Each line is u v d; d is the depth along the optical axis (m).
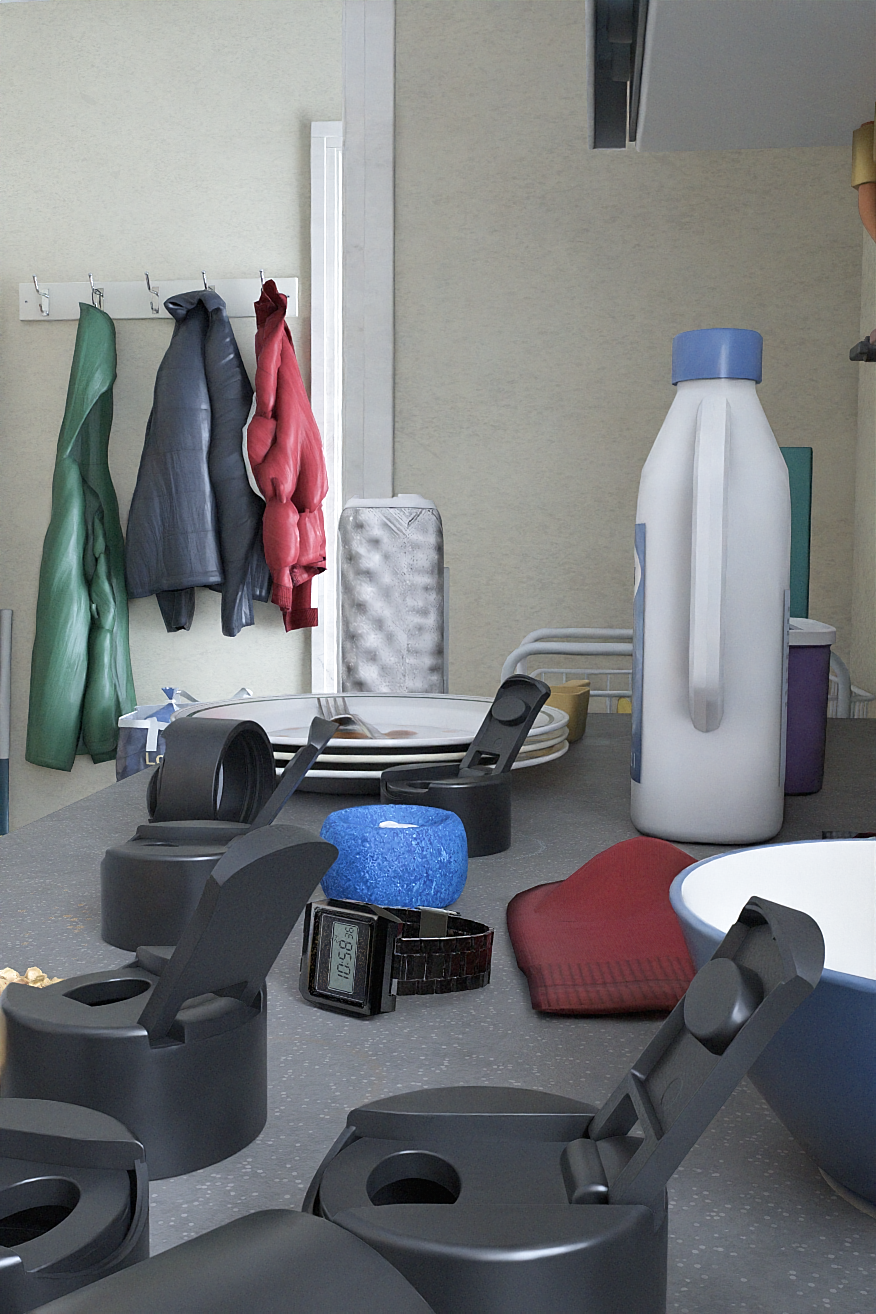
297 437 3.017
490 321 1.563
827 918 0.374
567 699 1.032
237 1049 0.324
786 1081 0.283
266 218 3.139
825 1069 0.270
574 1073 0.379
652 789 0.685
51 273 3.217
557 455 1.565
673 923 0.497
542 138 1.539
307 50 3.097
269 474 2.996
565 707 1.033
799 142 1.134
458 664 1.599
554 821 0.740
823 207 1.505
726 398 0.679
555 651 1.284
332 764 0.801
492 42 1.538
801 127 1.094
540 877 0.611
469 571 1.588
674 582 0.670
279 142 3.122
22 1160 0.252
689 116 1.069
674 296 1.533
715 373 0.693
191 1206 0.300
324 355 3.129
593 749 1.020
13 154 3.206
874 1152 0.274
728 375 0.693
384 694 1.022
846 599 1.535
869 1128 0.270
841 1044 0.264
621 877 0.529
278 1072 0.378
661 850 0.530
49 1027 0.310
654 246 1.532
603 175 1.533
